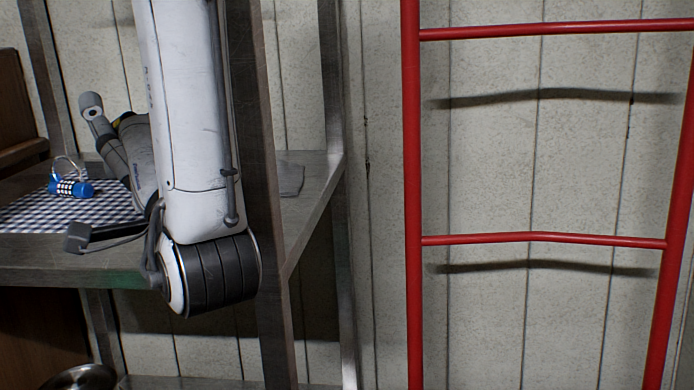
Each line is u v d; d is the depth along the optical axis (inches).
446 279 41.78
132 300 46.45
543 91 36.25
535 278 40.72
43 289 42.65
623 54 34.84
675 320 40.31
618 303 40.49
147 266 23.58
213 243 18.49
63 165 38.89
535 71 35.91
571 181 37.96
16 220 29.29
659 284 31.36
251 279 18.96
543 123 36.93
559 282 40.56
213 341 46.68
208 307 18.70
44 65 38.88
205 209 17.53
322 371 46.17
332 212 39.57
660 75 34.97
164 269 18.20
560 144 37.24
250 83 20.05
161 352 47.85
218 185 17.57
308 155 38.11
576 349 42.19
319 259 42.70
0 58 38.69
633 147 36.66
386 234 41.22
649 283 39.65
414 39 28.35
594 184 37.82
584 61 35.29
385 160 39.33
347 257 40.60
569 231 39.17
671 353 41.22
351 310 42.05
